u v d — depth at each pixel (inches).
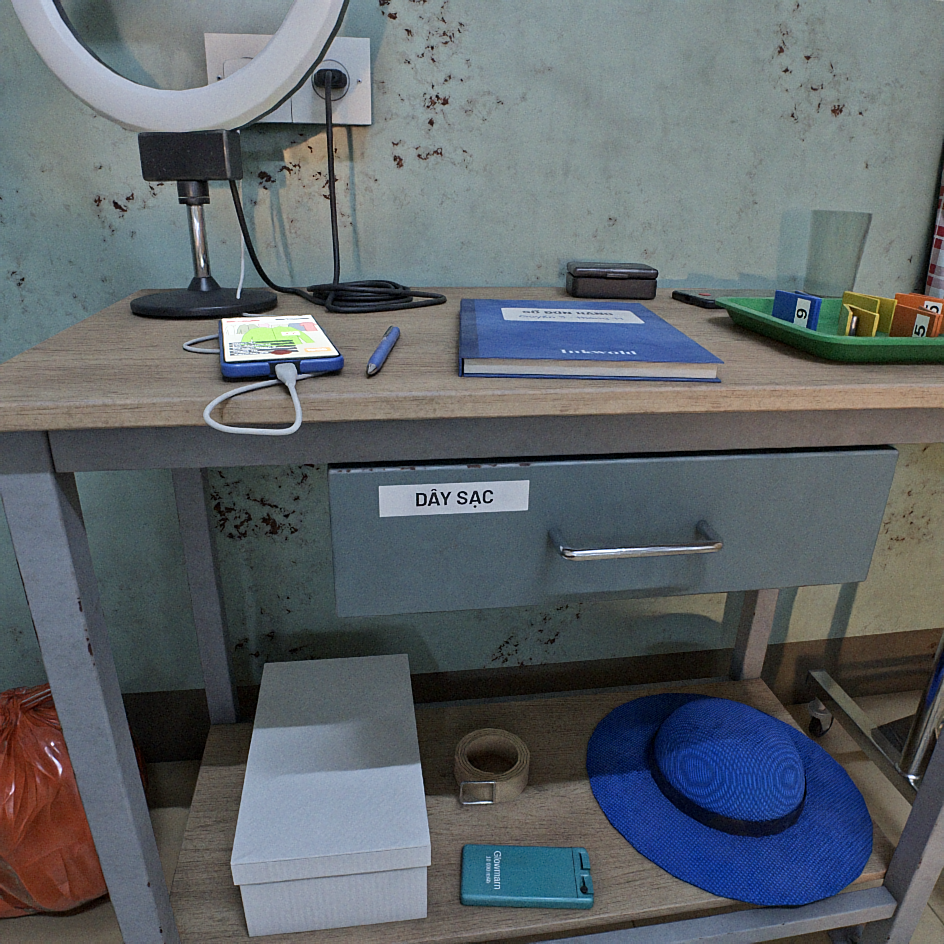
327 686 35.09
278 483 38.32
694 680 43.99
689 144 34.79
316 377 17.90
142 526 38.07
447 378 18.06
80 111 30.33
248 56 29.35
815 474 20.35
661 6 32.20
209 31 29.95
